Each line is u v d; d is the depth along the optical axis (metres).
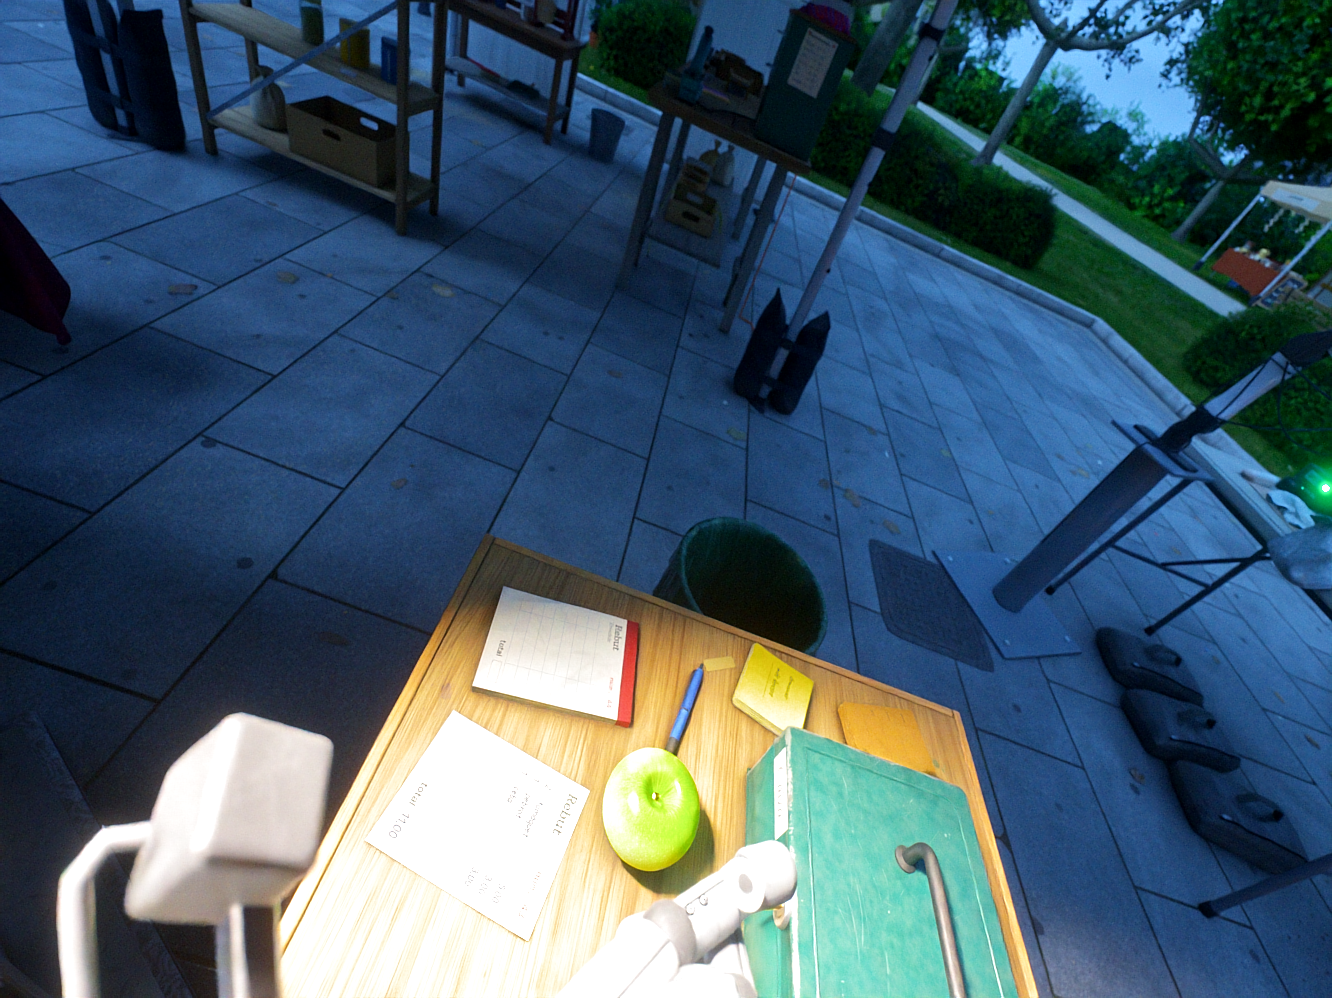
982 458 3.070
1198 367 5.955
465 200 3.068
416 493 1.588
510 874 0.417
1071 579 2.506
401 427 1.743
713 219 3.004
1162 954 1.402
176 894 0.095
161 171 2.256
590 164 4.316
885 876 0.418
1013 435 3.460
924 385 3.524
